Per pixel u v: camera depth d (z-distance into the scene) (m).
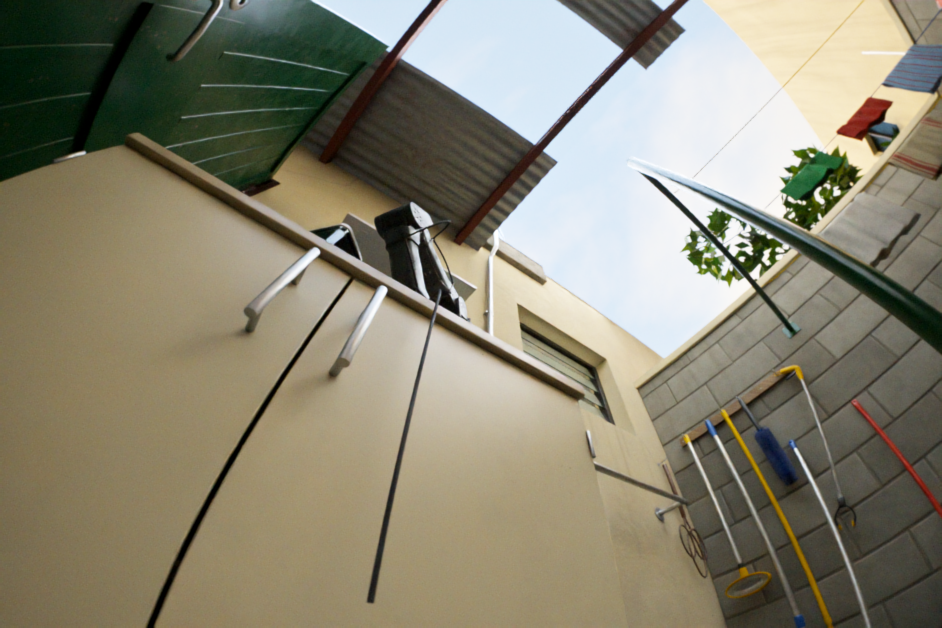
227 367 0.268
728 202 0.686
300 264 0.352
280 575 0.182
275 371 0.297
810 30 2.582
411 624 0.202
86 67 0.291
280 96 0.961
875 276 0.353
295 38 0.729
